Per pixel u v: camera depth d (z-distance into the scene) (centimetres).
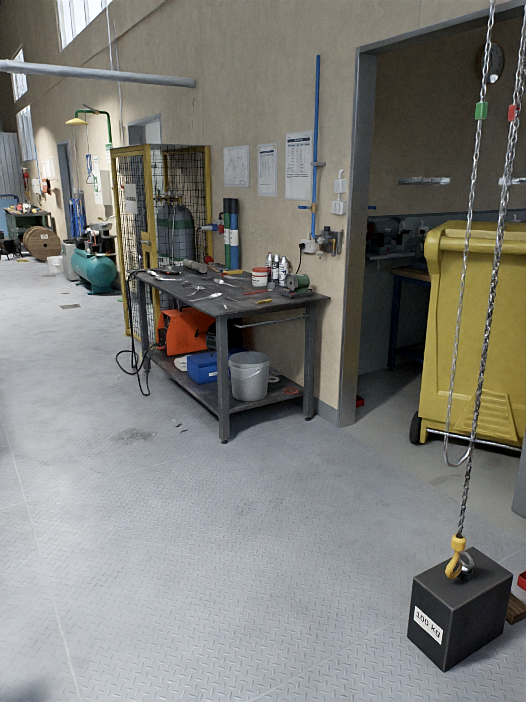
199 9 411.3
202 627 190.2
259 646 182.5
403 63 370.5
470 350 285.5
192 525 245.8
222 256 446.6
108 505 260.8
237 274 397.9
